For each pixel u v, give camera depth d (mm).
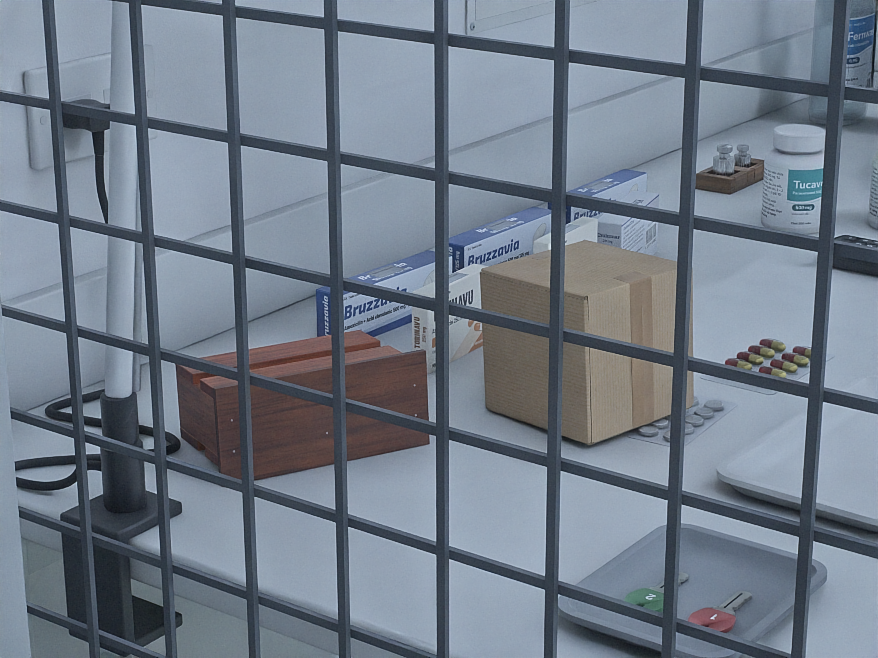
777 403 1337
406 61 1639
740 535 1135
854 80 2112
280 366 1248
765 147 2046
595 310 1229
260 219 1497
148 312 789
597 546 1121
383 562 1102
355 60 1580
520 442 1272
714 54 2100
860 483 1199
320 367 1242
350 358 1260
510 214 1789
